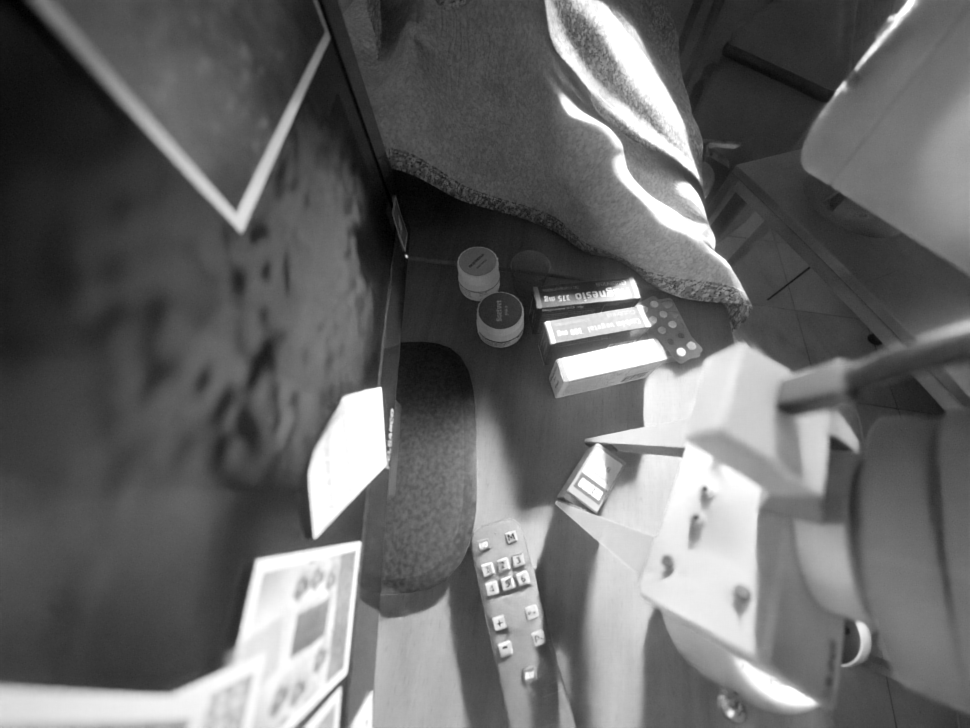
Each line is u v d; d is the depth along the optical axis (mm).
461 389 314
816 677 108
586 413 315
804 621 109
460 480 278
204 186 88
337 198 173
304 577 126
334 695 140
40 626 52
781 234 587
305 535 132
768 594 106
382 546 215
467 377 323
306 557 128
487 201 380
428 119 296
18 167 52
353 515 178
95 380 63
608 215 322
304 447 136
